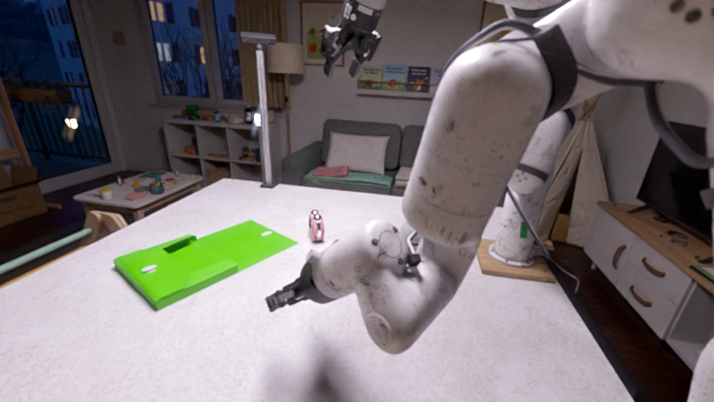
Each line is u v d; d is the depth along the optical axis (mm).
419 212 285
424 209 280
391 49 3002
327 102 3296
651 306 1681
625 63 181
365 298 368
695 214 1698
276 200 1273
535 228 850
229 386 521
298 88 3300
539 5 618
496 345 630
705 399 258
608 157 2948
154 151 3913
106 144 3785
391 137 2987
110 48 3533
